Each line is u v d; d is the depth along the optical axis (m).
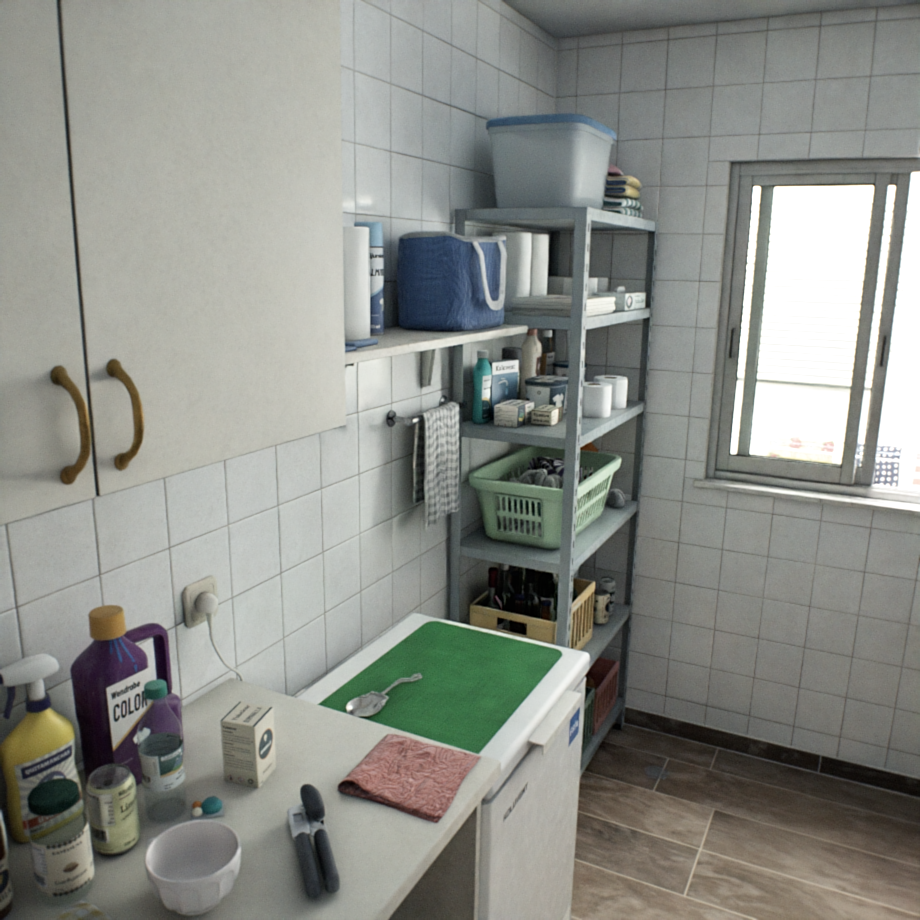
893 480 3.108
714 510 2.835
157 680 1.199
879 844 2.477
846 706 2.759
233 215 1.071
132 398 0.919
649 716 3.095
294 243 1.188
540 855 1.763
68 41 0.826
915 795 2.700
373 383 1.996
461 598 2.603
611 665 3.044
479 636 1.977
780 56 2.456
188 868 1.096
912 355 4.828
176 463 1.034
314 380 1.271
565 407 2.558
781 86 2.472
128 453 0.940
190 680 1.548
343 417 1.353
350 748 1.411
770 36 2.457
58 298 0.855
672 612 2.982
